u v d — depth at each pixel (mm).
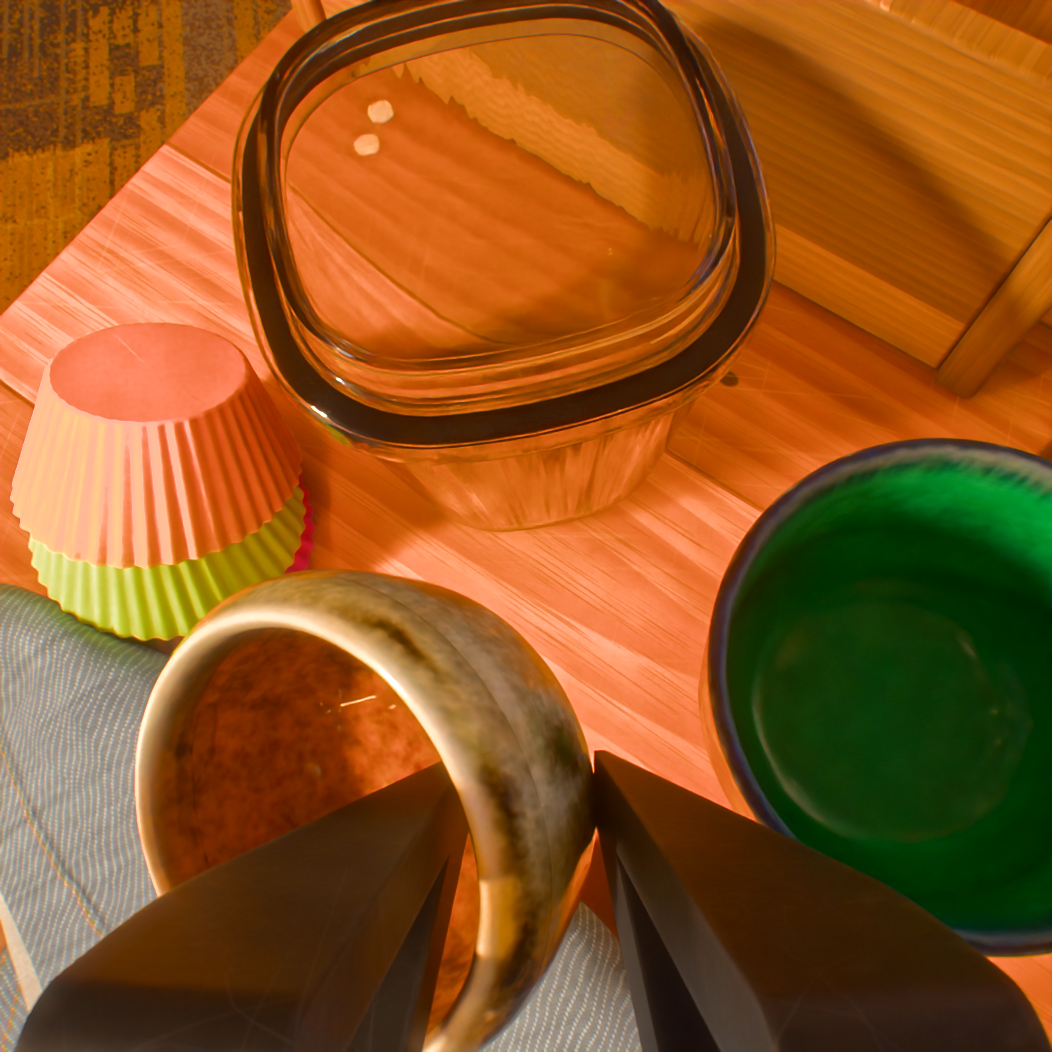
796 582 234
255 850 96
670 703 247
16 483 225
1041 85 178
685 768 242
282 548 247
